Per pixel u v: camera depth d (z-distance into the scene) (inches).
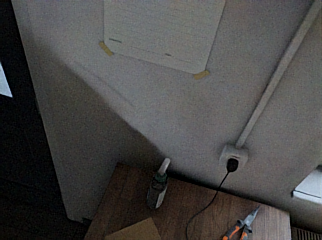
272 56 29.05
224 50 29.81
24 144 54.70
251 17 26.76
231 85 32.74
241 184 45.96
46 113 44.57
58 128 46.68
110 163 50.59
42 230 71.69
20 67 39.55
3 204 74.50
